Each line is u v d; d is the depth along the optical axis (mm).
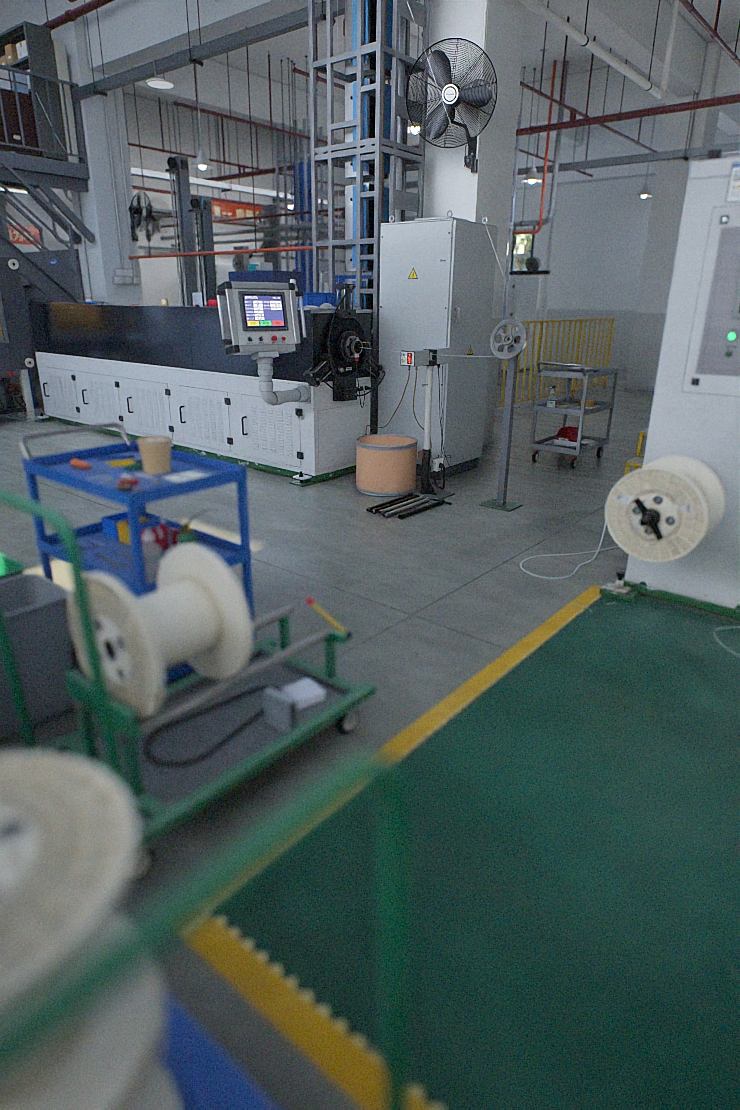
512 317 13089
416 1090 1219
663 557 2778
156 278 12970
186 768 1854
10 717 2156
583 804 1917
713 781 2015
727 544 2987
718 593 3067
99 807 862
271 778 2015
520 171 11086
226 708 2127
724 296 2736
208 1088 1088
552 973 1434
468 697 2429
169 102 12269
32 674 2172
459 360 5137
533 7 5366
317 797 560
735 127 11194
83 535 2650
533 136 13864
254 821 1849
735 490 2907
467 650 2765
